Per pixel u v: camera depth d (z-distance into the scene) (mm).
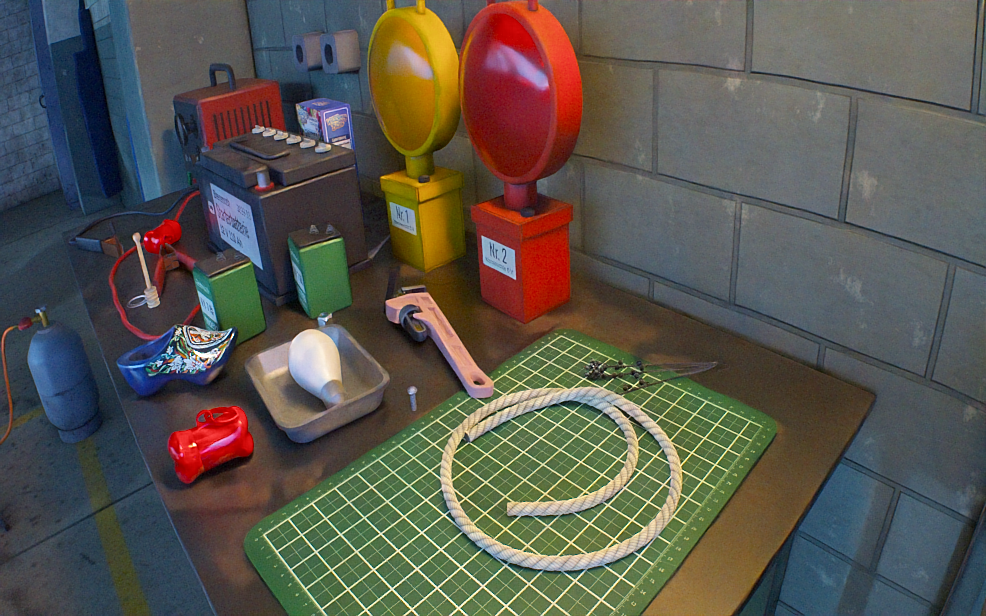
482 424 608
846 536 706
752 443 565
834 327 650
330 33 1208
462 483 554
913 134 524
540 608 436
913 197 542
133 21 1420
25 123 5362
